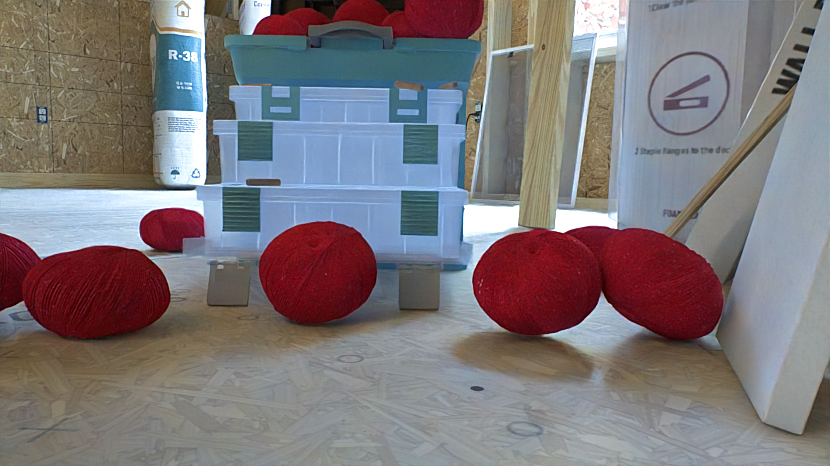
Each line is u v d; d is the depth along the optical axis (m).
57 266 0.436
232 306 0.575
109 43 3.868
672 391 0.369
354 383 0.372
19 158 3.595
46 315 0.433
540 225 1.481
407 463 0.270
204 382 0.368
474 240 1.201
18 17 3.531
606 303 0.624
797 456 0.285
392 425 0.311
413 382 0.376
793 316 0.311
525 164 1.521
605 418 0.326
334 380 0.376
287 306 0.497
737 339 0.410
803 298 0.304
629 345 0.469
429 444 0.290
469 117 3.236
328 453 0.279
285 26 0.792
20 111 3.578
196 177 3.584
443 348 0.451
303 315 0.498
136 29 3.968
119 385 0.360
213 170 4.403
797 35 0.682
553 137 1.462
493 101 2.870
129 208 1.948
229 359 0.414
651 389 0.372
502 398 0.352
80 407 0.326
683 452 0.287
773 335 0.335
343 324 0.516
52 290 0.427
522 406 0.340
